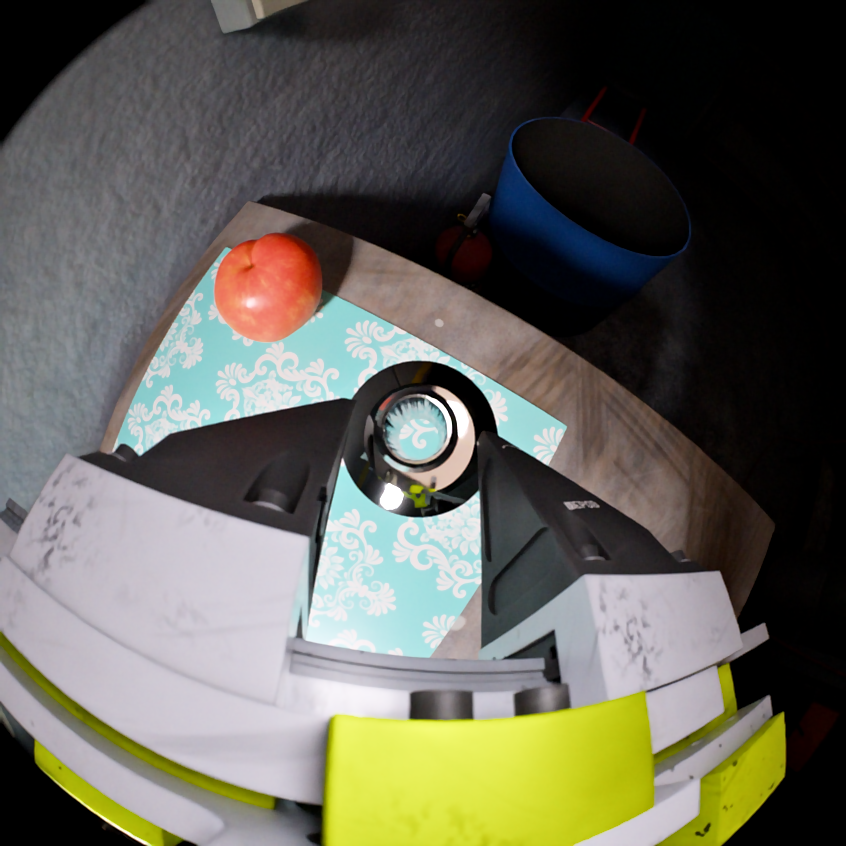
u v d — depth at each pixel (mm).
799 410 1225
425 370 113
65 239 121
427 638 247
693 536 259
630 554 56
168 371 266
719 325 1252
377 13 176
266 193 312
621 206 951
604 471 265
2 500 126
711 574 51
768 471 1180
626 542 61
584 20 506
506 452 94
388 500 111
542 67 661
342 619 248
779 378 1239
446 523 258
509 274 1005
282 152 283
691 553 258
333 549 254
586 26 569
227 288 200
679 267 1278
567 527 66
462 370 270
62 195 93
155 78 86
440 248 832
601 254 685
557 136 780
